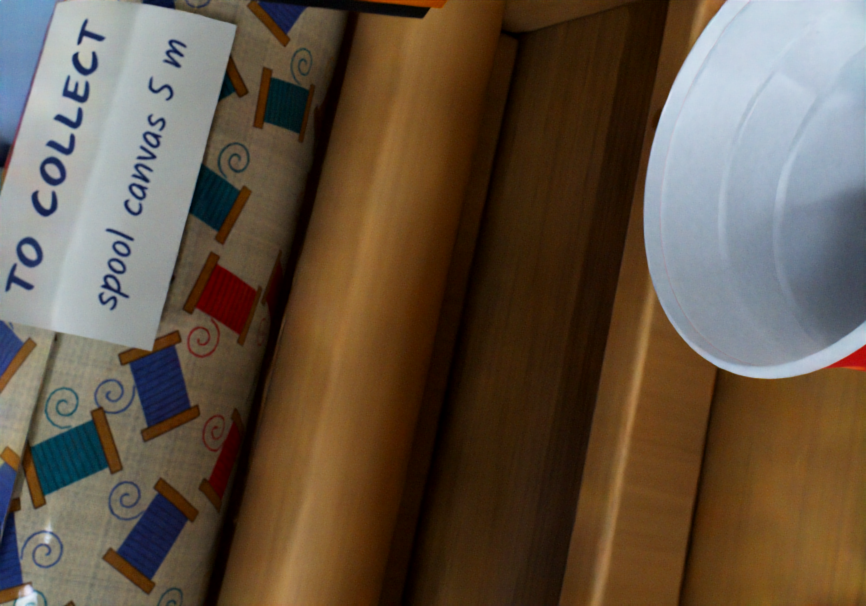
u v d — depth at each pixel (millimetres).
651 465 389
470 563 485
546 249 504
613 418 392
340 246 387
